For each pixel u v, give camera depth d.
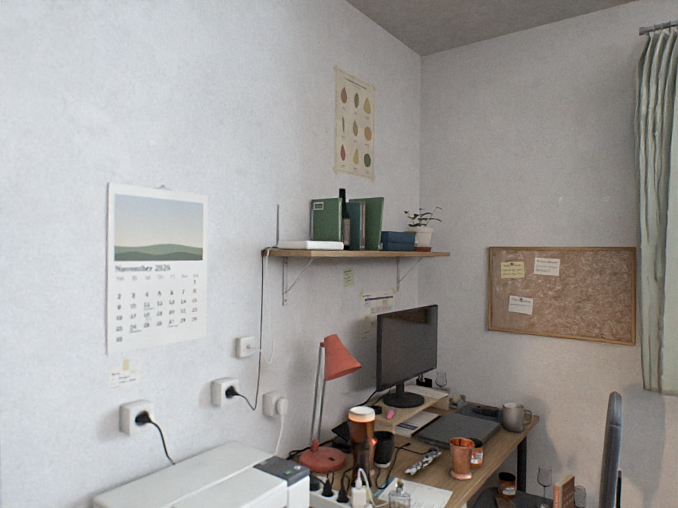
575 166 2.056
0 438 0.987
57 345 1.074
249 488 1.129
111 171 1.169
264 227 1.593
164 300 1.287
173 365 1.318
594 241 2.012
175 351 1.322
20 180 1.011
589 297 2.012
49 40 1.053
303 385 1.766
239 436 1.516
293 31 1.696
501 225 2.245
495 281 2.250
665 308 1.682
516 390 2.203
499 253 2.239
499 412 2.154
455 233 2.382
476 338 2.316
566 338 2.076
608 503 1.408
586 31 2.032
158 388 1.281
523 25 2.142
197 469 1.222
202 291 1.387
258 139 1.566
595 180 2.010
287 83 1.675
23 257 1.017
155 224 1.262
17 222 1.007
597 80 2.007
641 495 1.910
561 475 2.087
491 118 2.275
